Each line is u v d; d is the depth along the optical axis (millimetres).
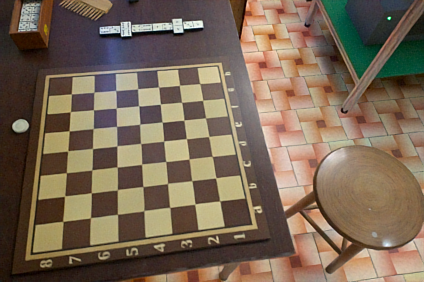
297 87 1716
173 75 767
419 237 1358
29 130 687
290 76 1750
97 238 581
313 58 1819
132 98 730
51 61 779
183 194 626
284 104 1660
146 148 671
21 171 642
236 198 626
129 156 660
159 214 605
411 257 1318
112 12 868
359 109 1662
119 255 568
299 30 1921
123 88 742
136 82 752
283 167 1488
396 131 1606
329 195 941
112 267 564
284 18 1965
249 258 580
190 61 790
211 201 621
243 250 586
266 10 1993
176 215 605
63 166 644
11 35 754
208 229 595
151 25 839
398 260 1310
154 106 722
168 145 676
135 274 560
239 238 590
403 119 1642
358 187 957
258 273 1266
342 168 985
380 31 1495
